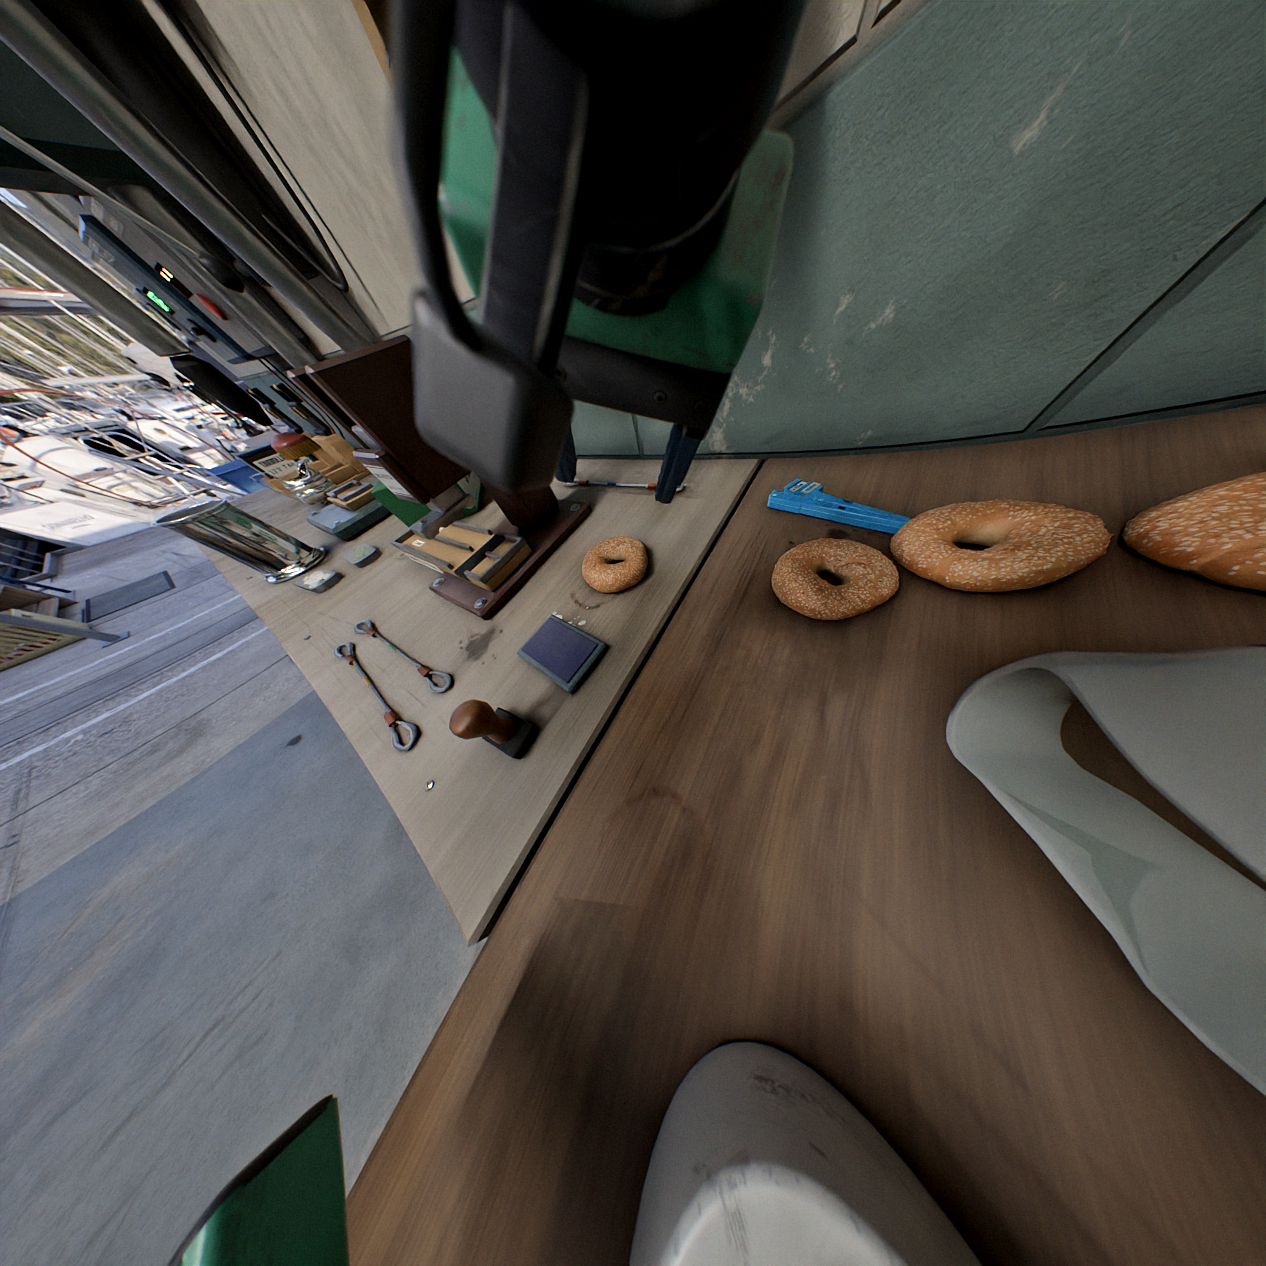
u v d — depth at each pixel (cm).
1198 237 22.5
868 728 18.2
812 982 13.6
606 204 5.1
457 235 6.7
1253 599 18.6
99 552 467.4
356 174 44.3
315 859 114.8
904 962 13.5
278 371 97.2
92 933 124.1
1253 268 22.8
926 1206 10.8
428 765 25.1
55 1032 109.4
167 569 375.1
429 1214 13.9
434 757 25.4
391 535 60.0
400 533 59.5
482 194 6.4
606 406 9.9
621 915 16.2
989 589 20.6
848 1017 13.1
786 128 24.7
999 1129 11.9
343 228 51.1
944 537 22.4
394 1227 14.1
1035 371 26.9
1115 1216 11.3
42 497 515.3
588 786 20.5
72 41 45.3
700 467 43.4
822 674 20.8
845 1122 11.3
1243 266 22.8
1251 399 25.6
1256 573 18.1
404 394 26.1
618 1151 13.1
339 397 23.4
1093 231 23.0
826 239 26.4
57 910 133.7
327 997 91.1
